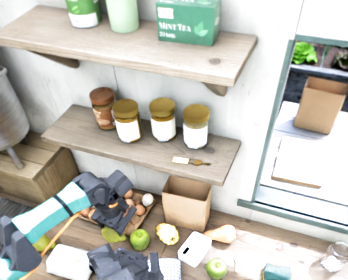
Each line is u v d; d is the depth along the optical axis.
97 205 0.886
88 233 1.217
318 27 0.657
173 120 0.904
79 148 0.965
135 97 0.968
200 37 0.675
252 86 0.808
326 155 1.278
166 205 1.133
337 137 1.337
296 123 1.366
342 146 1.305
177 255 1.151
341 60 2.499
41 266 1.140
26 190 1.245
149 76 0.893
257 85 0.801
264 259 1.131
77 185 0.834
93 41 0.712
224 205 1.224
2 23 0.929
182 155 0.920
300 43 2.569
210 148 0.933
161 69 0.656
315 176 1.188
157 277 0.791
